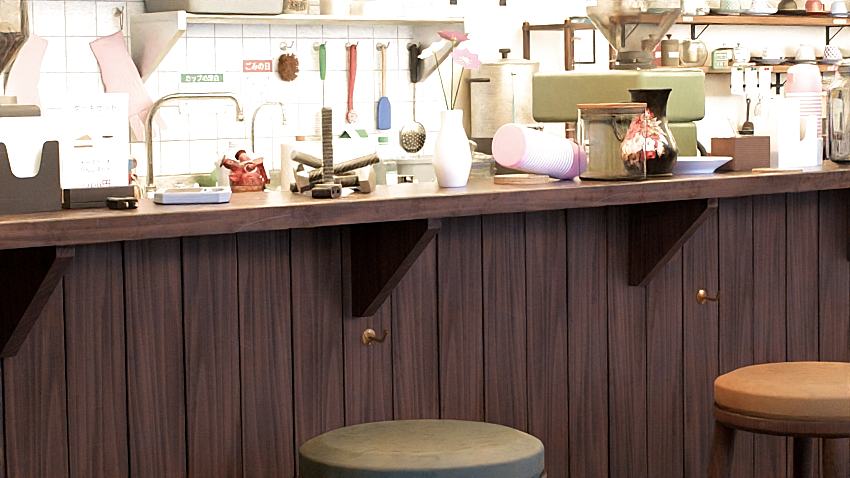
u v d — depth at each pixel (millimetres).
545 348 3373
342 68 6030
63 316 2755
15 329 2621
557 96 3794
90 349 2781
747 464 3740
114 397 2811
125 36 5518
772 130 3586
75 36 5413
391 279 3014
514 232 3310
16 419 2708
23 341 2656
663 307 3564
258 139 5836
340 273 3070
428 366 3200
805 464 3208
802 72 3733
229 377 2940
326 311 3055
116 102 2687
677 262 3583
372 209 2775
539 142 3133
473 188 3015
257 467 2983
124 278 2814
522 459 2462
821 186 3437
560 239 3384
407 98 6207
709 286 3644
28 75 5283
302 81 5932
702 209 3354
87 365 2779
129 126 5541
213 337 2917
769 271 3756
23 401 2714
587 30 6726
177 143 5649
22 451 2717
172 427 2878
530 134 3118
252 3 5475
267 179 3191
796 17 7233
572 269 3406
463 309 3243
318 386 3052
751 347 3730
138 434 2840
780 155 3579
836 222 3882
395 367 3154
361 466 2418
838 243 3890
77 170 2663
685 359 3610
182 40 5643
